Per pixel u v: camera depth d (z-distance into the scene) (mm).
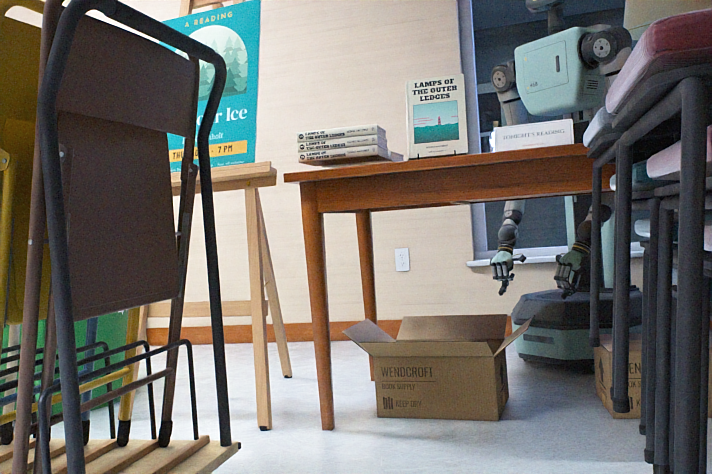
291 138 3446
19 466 1041
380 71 3306
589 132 1228
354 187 1861
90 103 1084
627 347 968
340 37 3353
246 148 2143
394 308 3337
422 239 3284
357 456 1690
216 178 2137
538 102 2546
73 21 964
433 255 3273
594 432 1746
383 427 1913
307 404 2224
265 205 3501
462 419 1926
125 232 1226
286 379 2621
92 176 1146
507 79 2666
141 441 1527
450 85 1869
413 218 3292
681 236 551
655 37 581
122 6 1044
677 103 595
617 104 847
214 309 1436
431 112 1862
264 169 2056
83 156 1127
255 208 2102
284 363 2627
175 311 1417
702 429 943
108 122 1199
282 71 3444
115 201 1204
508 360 2672
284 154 3461
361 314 3385
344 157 1874
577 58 2380
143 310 2220
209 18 2296
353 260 3384
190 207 1400
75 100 1056
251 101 2166
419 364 1961
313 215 1896
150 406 1480
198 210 3608
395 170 1791
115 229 1198
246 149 2143
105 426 2148
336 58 3364
